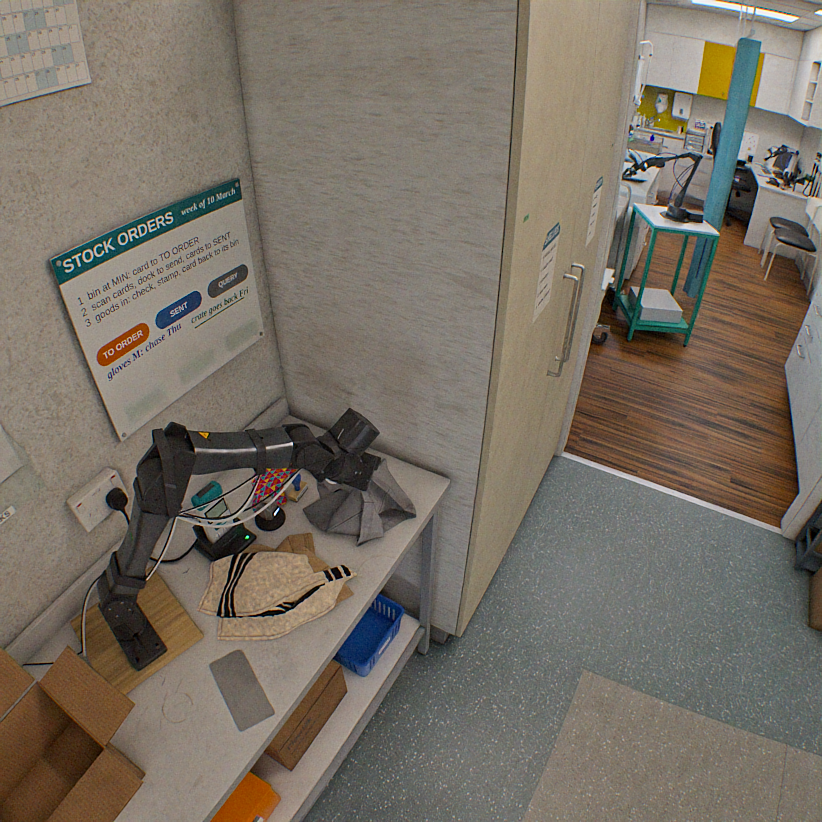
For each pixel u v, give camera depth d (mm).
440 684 1705
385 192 921
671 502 2306
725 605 1853
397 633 1620
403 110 807
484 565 1636
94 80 669
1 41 516
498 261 887
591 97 1084
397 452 1325
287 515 1168
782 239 4079
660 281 4231
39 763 698
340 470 942
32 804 639
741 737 1431
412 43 728
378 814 1361
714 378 3088
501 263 891
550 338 1420
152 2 689
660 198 6419
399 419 1252
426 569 1439
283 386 1415
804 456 2216
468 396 1099
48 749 720
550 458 2352
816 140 4606
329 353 1249
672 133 5995
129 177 801
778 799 1235
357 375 1241
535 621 1882
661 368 3177
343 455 934
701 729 1480
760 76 4960
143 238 861
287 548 1059
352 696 1454
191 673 867
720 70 5198
